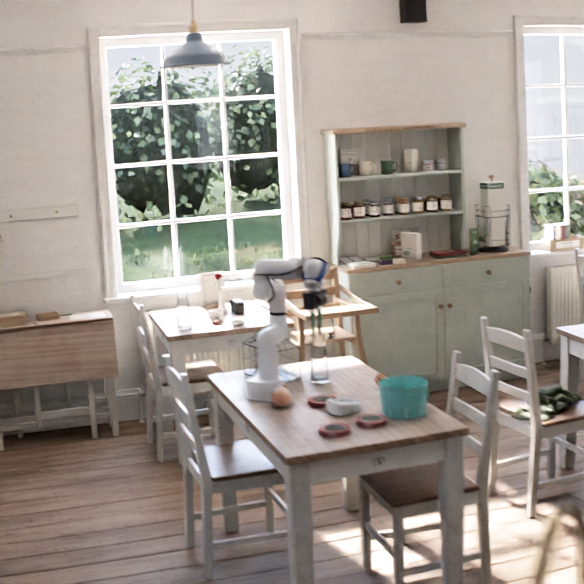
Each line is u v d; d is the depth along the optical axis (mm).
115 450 5885
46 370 5928
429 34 6645
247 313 5868
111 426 6338
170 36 6278
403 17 6525
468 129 6854
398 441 3576
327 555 4369
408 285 6504
